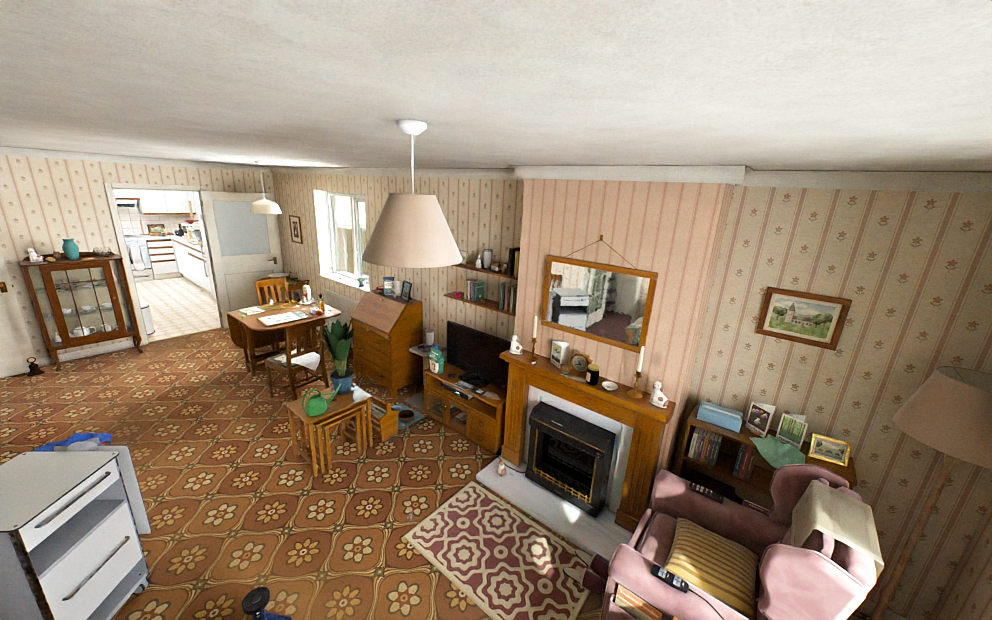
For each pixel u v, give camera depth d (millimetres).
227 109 1066
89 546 1723
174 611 1965
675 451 2639
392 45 514
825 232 1936
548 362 2740
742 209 2137
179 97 936
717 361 2373
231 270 5528
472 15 413
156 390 3959
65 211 4222
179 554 2262
